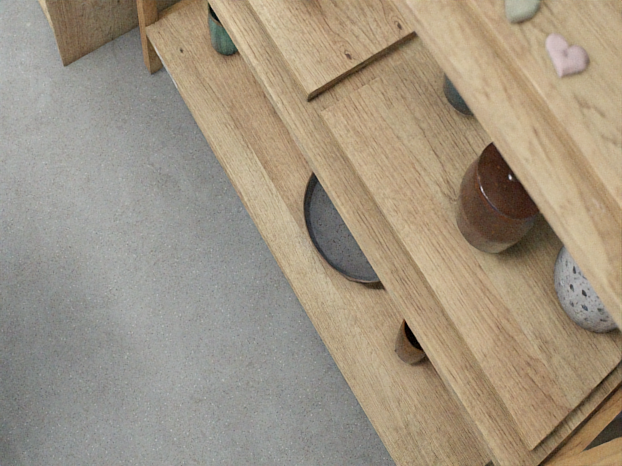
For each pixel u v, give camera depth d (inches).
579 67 23.23
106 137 61.72
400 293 36.53
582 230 22.00
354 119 39.06
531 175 22.50
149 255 58.41
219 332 56.92
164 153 61.94
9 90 62.05
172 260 58.54
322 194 55.31
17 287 55.78
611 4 24.78
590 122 22.69
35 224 57.92
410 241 36.88
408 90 40.26
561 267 36.06
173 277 58.03
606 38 24.14
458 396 34.98
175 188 60.90
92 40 63.55
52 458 51.46
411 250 36.70
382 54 41.53
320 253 52.74
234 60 58.92
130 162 61.18
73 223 58.44
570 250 22.31
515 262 37.28
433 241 37.06
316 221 54.37
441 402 50.88
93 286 56.77
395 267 37.01
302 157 56.50
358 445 55.18
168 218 59.82
